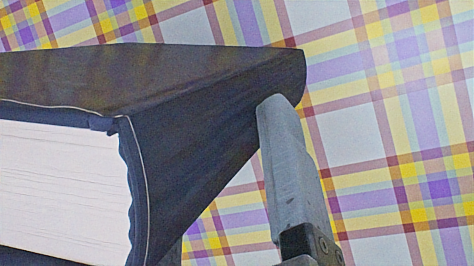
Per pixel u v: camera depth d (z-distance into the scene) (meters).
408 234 0.278
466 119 0.251
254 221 0.313
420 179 0.268
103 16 0.312
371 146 0.272
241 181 0.308
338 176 0.284
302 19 0.267
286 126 0.138
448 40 0.244
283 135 0.133
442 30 0.244
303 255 0.096
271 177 0.125
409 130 0.263
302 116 0.282
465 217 0.264
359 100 0.268
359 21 0.257
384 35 0.254
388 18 0.251
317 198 0.125
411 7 0.246
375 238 0.286
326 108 0.276
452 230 0.269
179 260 0.154
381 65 0.259
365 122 0.270
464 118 0.251
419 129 0.261
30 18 0.333
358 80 0.265
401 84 0.258
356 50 0.261
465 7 0.237
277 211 0.117
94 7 0.312
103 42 0.317
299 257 0.096
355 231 0.290
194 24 0.291
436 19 0.243
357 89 0.267
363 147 0.274
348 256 0.296
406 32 0.250
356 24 0.258
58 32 0.328
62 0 0.320
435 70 0.250
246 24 0.279
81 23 0.319
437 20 0.243
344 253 0.296
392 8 0.249
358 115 0.270
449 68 0.247
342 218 0.290
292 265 0.096
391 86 0.260
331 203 0.290
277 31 0.274
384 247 0.286
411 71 0.254
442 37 0.245
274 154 0.130
